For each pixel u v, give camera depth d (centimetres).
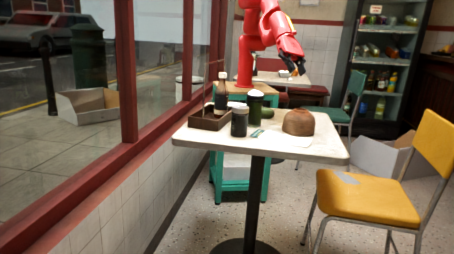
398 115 341.3
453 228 196.9
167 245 167.7
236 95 183.9
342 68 353.4
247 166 208.8
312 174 261.2
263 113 136.6
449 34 363.8
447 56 321.5
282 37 126.6
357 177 147.5
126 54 125.3
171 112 191.0
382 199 128.8
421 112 349.8
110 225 111.2
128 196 123.4
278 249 169.4
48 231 87.7
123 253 124.8
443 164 110.0
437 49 371.0
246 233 148.6
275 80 246.9
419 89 363.2
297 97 383.6
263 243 170.8
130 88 129.8
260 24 143.5
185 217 193.1
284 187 236.9
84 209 98.8
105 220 107.3
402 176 145.2
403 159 247.8
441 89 313.3
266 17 146.0
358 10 315.6
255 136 114.6
